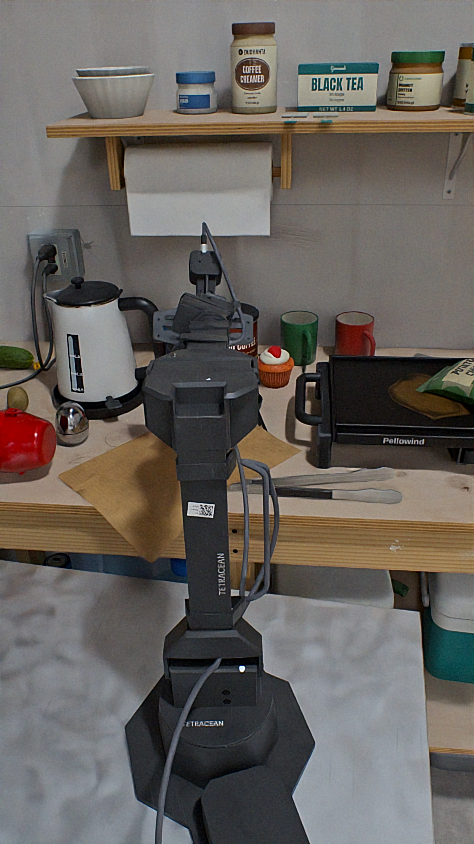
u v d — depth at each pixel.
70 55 1.216
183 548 1.022
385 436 0.994
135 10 1.167
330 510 0.958
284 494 0.984
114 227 1.377
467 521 0.928
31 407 1.252
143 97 1.126
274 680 0.801
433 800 1.476
